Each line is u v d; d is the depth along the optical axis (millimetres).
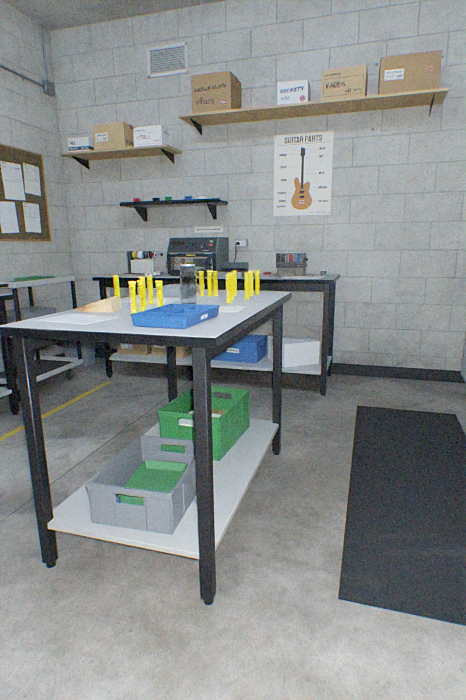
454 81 3104
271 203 3653
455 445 2451
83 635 1285
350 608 1369
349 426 2731
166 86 3678
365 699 1096
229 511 1565
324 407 3053
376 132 3315
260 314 1588
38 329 1290
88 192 4103
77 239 4249
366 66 3003
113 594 1435
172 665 1190
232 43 3457
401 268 3483
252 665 1187
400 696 1102
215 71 3541
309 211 3579
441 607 1364
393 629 1293
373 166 3373
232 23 3424
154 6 3474
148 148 3552
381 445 2461
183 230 3924
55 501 1962
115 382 3663
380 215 3438
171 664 1193
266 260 3774
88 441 2561
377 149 3339
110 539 1443
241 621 1326
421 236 3390
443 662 1190
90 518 1533
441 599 1395
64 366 3539
